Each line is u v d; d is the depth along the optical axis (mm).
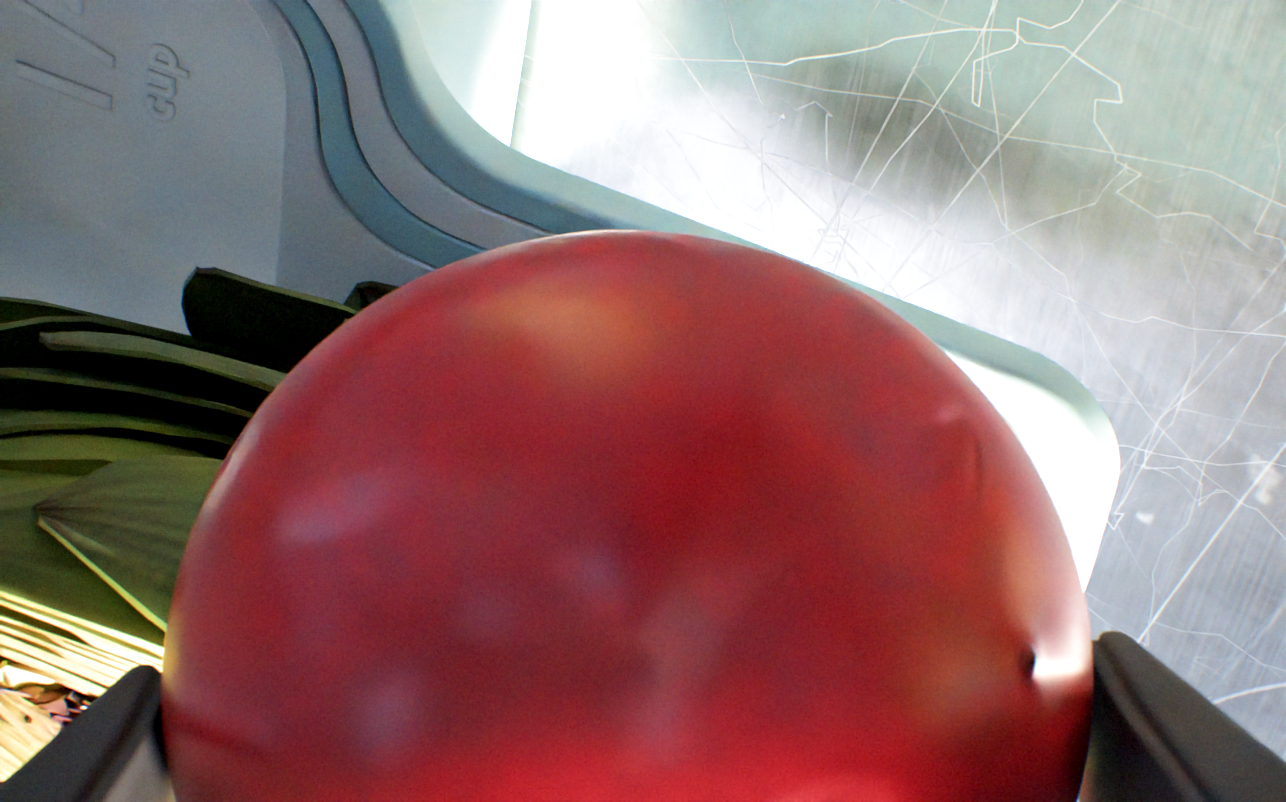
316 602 161
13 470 224
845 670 156
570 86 327
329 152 275
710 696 155
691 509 157
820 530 158
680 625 155
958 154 310
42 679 238
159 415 256
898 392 166
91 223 336
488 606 156
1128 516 327
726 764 155
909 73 307
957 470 165
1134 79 296
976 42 302
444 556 158
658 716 154
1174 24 291
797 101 315
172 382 260
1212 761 160
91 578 218
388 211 277
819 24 309
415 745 157
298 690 161
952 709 160
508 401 161
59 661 226
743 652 155
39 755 167
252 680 163
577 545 156
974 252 316
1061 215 309
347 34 266
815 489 159
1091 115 301
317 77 270
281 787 162
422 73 268
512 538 157
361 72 268
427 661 157
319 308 261
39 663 228
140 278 332
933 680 159
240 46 313
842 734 156
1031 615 165
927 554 160
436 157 271
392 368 166
